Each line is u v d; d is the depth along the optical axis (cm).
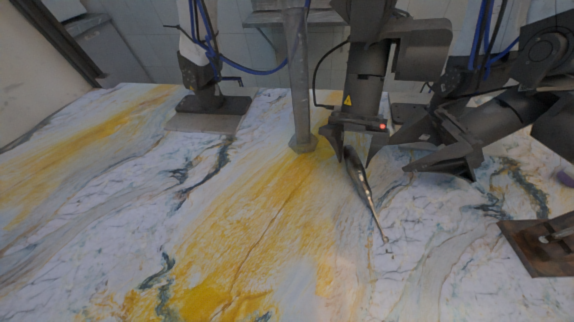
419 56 24.2
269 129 47.7
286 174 38.9
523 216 30.7
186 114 52.5
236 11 126.2
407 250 28.8
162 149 45.9
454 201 33.0
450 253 28.2
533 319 23.2
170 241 32.1
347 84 29.2
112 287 28.5
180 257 30.4
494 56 32.6
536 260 26.0
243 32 135.3
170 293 27.5
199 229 33.1
